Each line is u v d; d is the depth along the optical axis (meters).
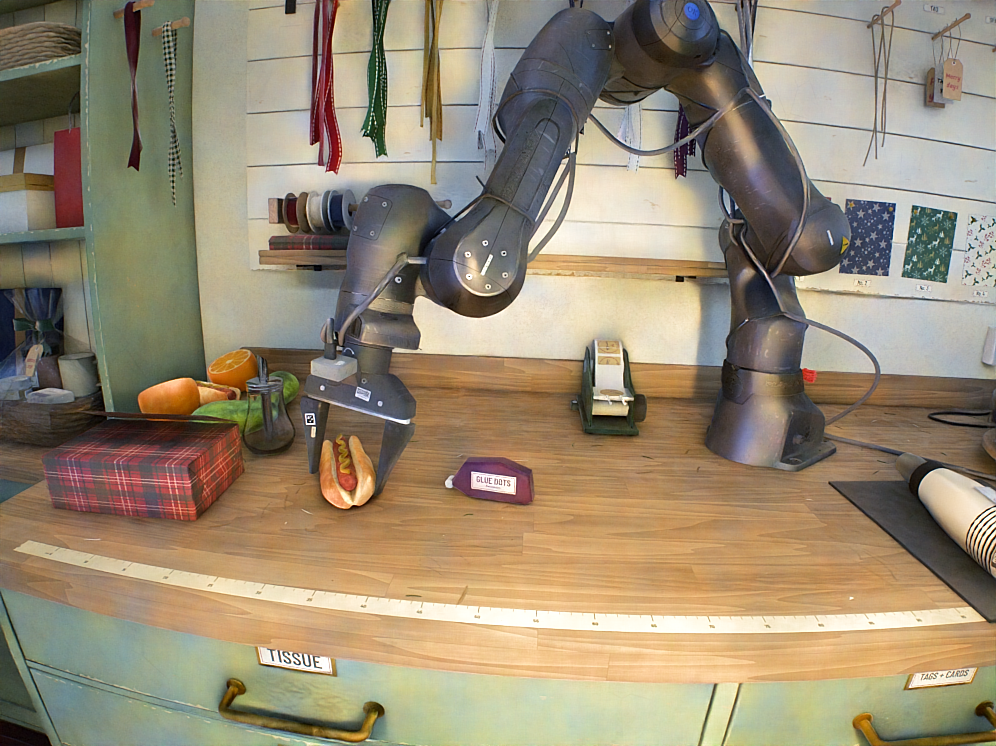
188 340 1.099
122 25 0.786
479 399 1.052
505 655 0.412
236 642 0.432
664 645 0.404
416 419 0.925
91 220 0.796
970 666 0.391
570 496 0.659
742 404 0.763
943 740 0.409
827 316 1.052
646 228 1.018
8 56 0.771
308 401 0.624
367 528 0.569
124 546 0.495
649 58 0.599
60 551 0.470
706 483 0.700
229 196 1.078
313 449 0.629
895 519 0.585
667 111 0.971
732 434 0.777
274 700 0.491
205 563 0.484
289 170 1.037
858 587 0.467
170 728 0.521
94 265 0.814
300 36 0.970
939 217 0.962
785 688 0.446
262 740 0.510
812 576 0.489
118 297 0.876
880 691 0.442
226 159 1.059
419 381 1.125
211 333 1.155
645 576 0.497
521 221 0.532
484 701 0.469
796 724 0.456
